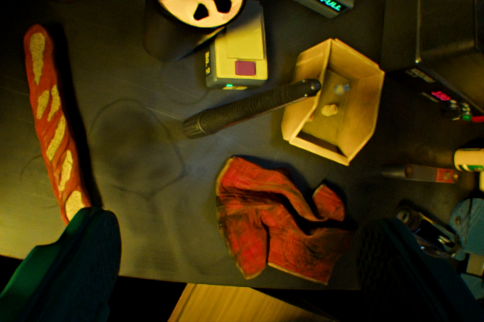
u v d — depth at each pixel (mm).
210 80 386
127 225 378
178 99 396
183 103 399
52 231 342
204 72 407
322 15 478
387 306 86
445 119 561
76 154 330
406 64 458
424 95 545
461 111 536
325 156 441
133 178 379
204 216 416
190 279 412
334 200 459
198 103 406
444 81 472
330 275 499
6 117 315
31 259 71
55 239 344
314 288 494
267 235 450
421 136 585
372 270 98
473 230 614
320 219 438
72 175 326
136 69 373
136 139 378
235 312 610
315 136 474
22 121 323
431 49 419
